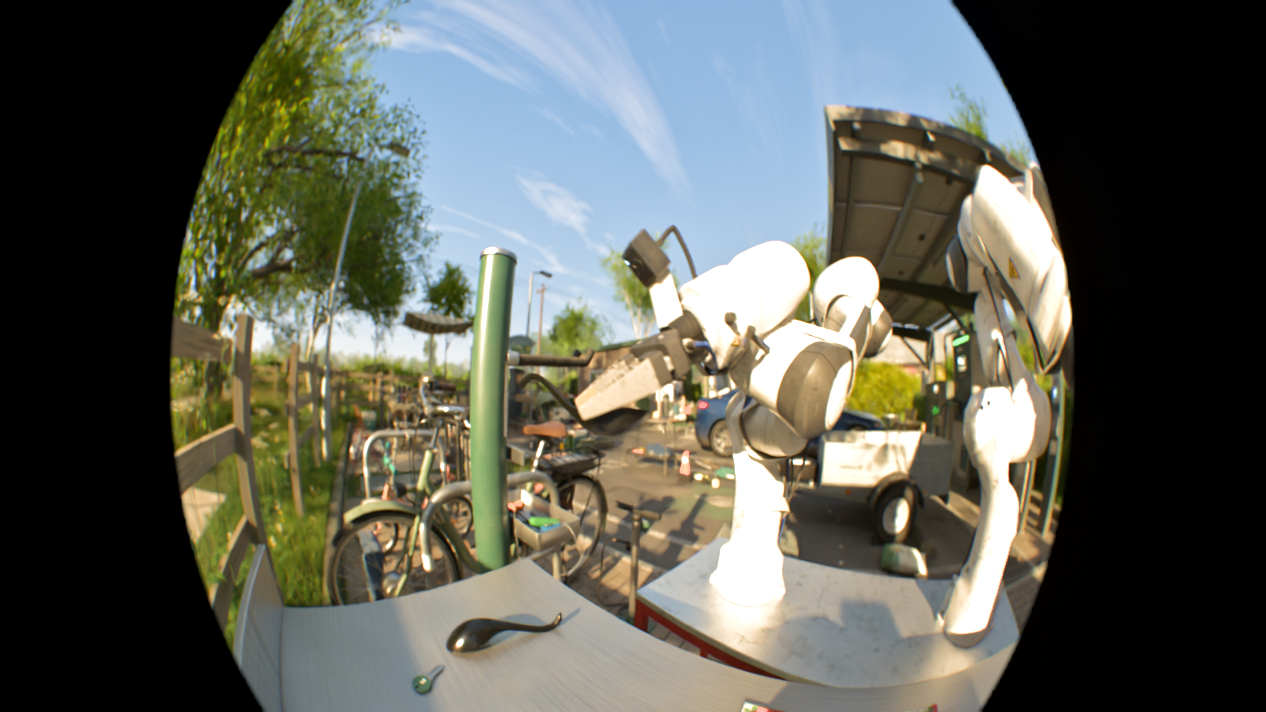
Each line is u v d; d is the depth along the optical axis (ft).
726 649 1.231
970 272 0.763
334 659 0.366
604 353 37.836
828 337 0.953
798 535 7.175
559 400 1.012
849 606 1.212
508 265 2.195
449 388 4.134
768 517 1.612
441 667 0.648
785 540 7.088
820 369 0.826
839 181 6.451
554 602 1.227
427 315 16.190
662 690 0.737
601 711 0.645
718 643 1.278
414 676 0.551
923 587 0.938
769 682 0.675
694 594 1.762
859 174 5.685
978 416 0.596
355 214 10.322
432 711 0.453
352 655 0.451
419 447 15.726
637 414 0.866
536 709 0.614
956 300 6.934
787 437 1.408
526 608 1.145
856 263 1.265
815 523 7.785
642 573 6.249
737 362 0.960
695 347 0.803
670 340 0.774
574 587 5.567
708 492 12.076
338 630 0.503
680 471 14.955
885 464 5.878
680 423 32.041
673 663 0.866
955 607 0.466
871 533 5.643
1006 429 0.378
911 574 3.480
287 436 8.031
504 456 2.198
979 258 0.554
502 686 0.674
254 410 8.988
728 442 19.036
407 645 0.672
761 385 1.059
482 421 2.066
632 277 63.997
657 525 8.958
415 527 2.898
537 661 0.836
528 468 14.632
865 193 6.285
